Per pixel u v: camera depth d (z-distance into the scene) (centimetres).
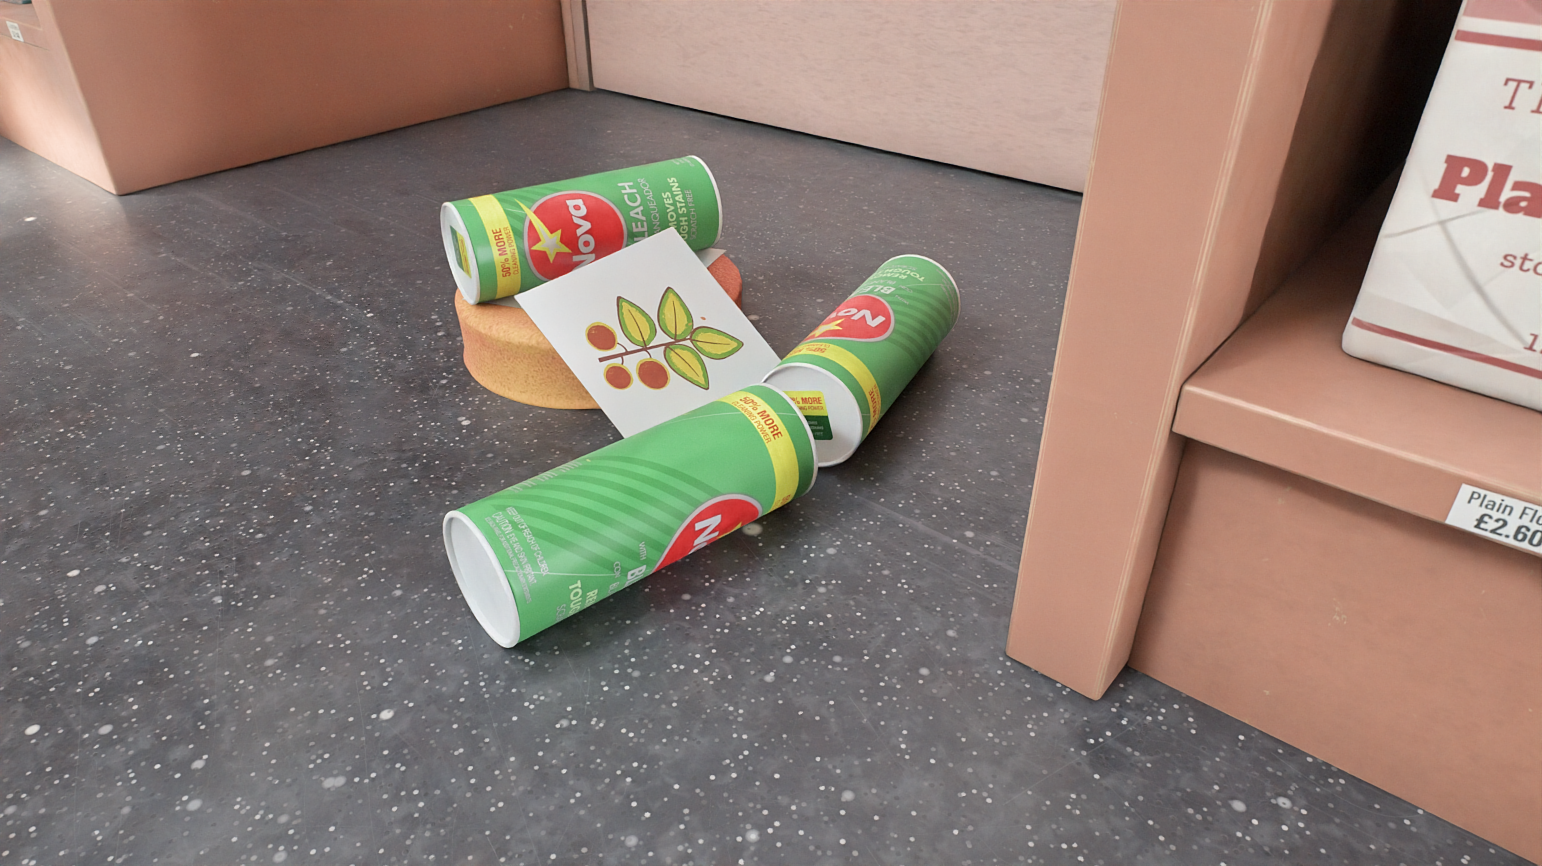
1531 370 31.5
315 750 40.3
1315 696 38.4
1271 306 39.1
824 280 80.3
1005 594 47.9
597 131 119.0
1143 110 30.6
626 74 130.3
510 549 41.9
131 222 93.7
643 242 64.6
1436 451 30.2
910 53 101.8
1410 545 33.7
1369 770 38.1
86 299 78.7
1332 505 34.9
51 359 70.0
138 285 81.0
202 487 56.3
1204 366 34.9
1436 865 35.4
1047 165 97.1
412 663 44.4
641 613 47.0
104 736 41.1
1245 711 40.7
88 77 94.8
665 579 49.1
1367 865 35.4
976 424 61.2
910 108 104.5
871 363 56.3
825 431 55.9
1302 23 30.2
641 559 45.7
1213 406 33.5
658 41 124.1
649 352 60.7
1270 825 36.9
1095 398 35.9
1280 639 38.3
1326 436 31.4
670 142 114.7
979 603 47.4
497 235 61.5
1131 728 40.8
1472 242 31.4
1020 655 43.6
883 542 51.4
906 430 60.7
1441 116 30.6
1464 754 35.4
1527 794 34.5
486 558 42.9
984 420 61.6
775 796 38.2
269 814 37.7
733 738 40.6
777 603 47.5
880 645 45.1
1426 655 34.9
